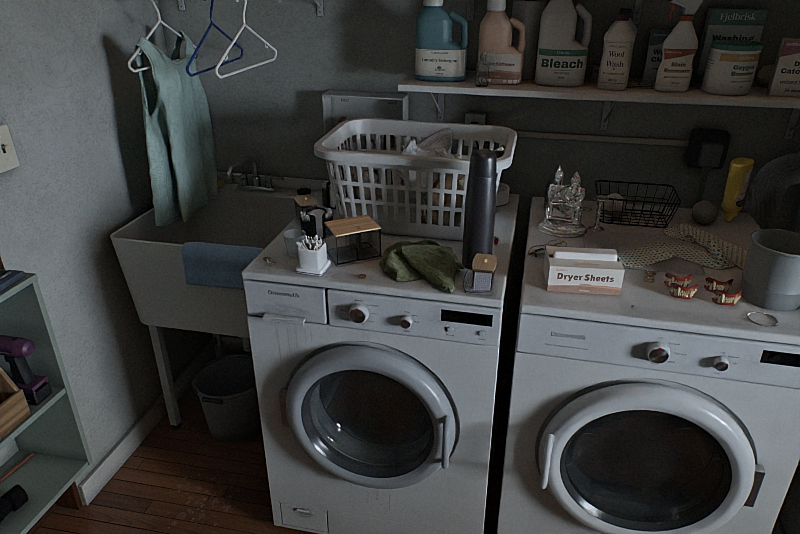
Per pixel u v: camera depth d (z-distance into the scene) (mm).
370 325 1592
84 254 2029
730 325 1394
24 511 1787
